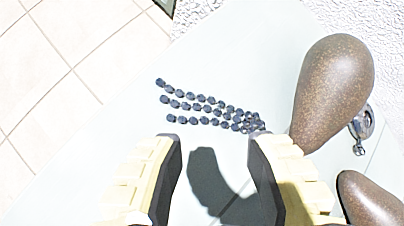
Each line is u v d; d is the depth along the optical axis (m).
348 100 0.137
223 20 0.181
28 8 0.594
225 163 0.163
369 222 0.147
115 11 0.683
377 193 0.153
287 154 0.081
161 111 0.156
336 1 0.236
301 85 0.162
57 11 0.625
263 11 0.195
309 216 0.050
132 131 0.148
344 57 0.135
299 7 0.210
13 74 0.558
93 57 0.643
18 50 0.571
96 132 0.141
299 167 0.072
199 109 0.160
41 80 0.585
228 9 0.184
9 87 0.549
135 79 0.154
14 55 0.565
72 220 0.127
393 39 0.208
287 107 0.185
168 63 0.162
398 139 0.301
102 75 0.644
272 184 0.068
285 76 0.189
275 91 0.184
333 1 0.240
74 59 0.625
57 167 0.130
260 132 0.101
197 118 0.162
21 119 0.552
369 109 0.200
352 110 0.139
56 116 0.587
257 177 0.089
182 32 0.601
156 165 0.080
